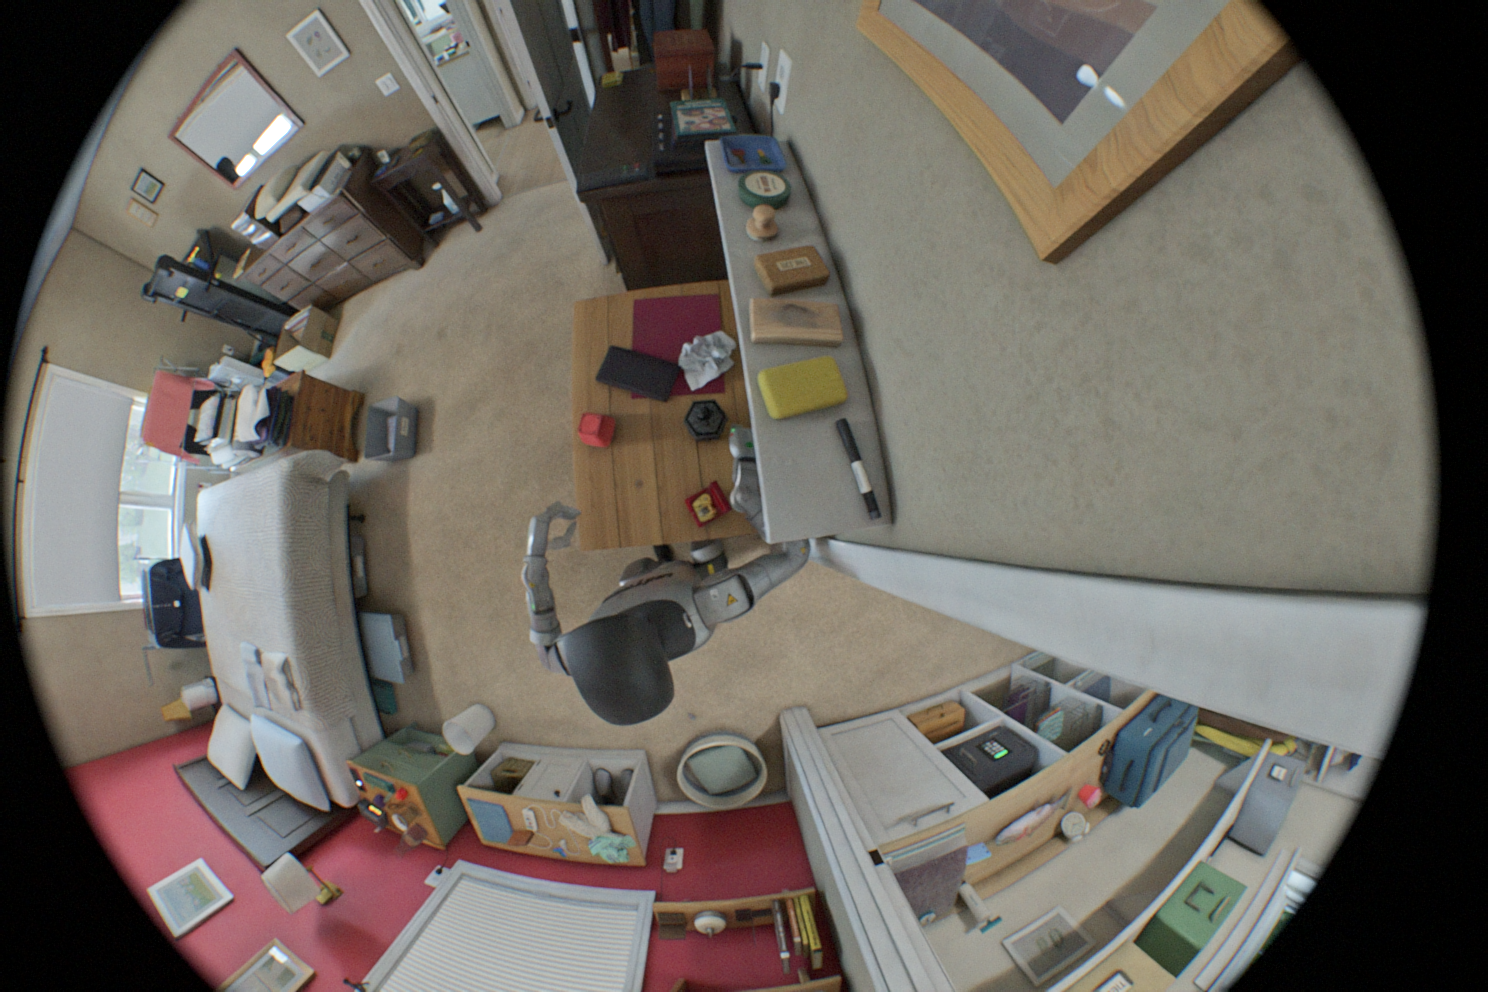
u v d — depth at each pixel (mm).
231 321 1073
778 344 438
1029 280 159
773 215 419
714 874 942
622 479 912
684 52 553
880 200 300
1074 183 91
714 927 623
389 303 1771
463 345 1729
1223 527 60
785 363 435
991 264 188
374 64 537
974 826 635
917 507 354
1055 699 1114
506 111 1849
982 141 133
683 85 664
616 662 313
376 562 1550
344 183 923
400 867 632
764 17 373
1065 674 1367
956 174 185
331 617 1124
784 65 382
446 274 1799
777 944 572
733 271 452
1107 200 78
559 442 1668
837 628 1585
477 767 1334
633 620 349
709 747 1456
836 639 1578
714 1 660
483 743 1440
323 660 996
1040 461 182
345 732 965
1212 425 64
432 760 1110
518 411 1684
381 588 1531
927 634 1585
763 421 425
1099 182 76
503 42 1296
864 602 1604
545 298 1772
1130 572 113
